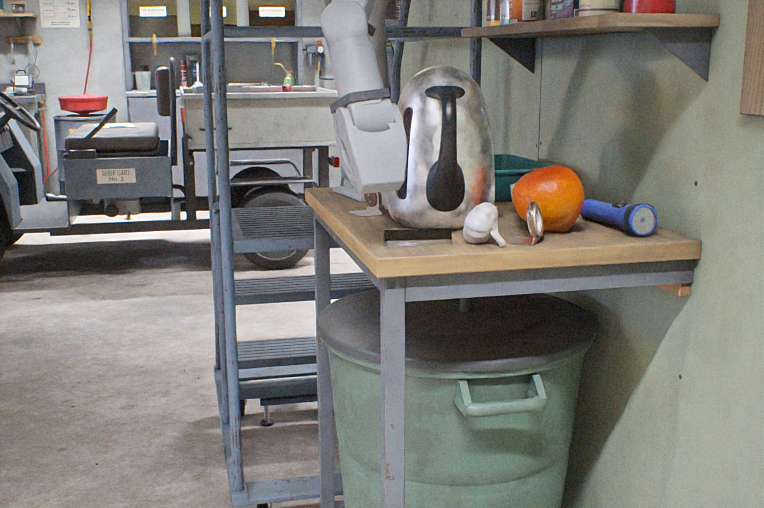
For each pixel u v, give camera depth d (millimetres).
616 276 1325
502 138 2125
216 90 1924
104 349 3712
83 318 4158
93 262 5306
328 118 4974
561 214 1346
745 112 1187
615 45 1555
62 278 4926
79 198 4789
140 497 2453
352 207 1637
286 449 2755
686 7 1332
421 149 1373
